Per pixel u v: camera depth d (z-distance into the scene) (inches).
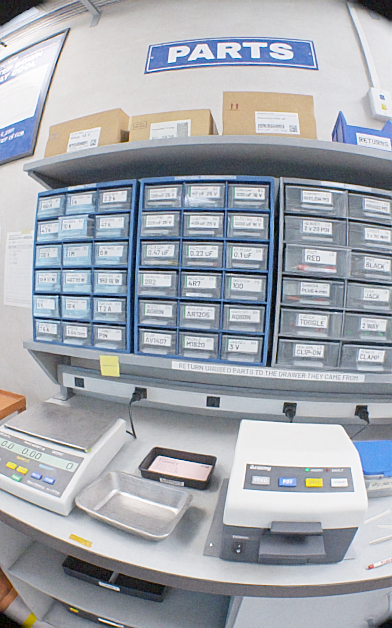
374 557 13.45
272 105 23.80
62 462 20.73
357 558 13.79
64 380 35.28
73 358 40.69
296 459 16.85
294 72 30.01
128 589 23.30
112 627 26.25
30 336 41.83
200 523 18.78
